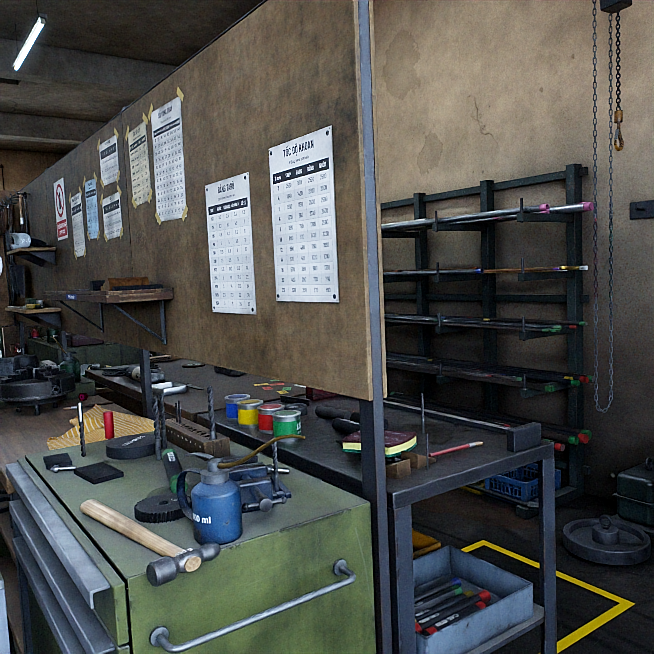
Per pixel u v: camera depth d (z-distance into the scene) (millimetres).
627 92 2946
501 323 3259
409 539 1098
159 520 986
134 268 1939
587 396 3256
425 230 4072
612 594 2299
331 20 1018
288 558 947
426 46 3974
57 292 2039
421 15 3987
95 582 819
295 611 959
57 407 2197
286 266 1194
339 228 1049
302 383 1188
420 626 1286
